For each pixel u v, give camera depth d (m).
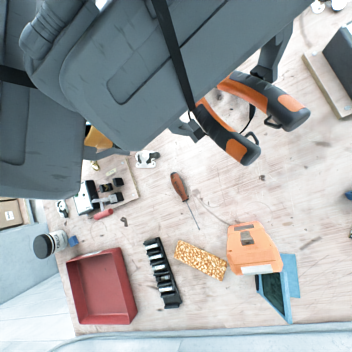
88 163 0.485
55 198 0.128
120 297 0.432
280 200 0.297
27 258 1.521
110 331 0.450
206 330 0.339
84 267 0.484
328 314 0.270
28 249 1.554
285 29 0.109
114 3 0.069
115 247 0.439
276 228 0.300
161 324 0.390
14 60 0.112
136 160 0.419
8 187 0.110
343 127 0.264
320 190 0.275
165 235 0.387
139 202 0.415
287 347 0.268
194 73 0.102
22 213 1.799
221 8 0.082
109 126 0.108
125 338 0.429
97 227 0.470
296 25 0.289
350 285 0.260
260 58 0.136
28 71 0.086
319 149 0.276
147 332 0.396
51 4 0.070
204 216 0.351
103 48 0.078
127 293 0.404
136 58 0.088
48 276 1.609
